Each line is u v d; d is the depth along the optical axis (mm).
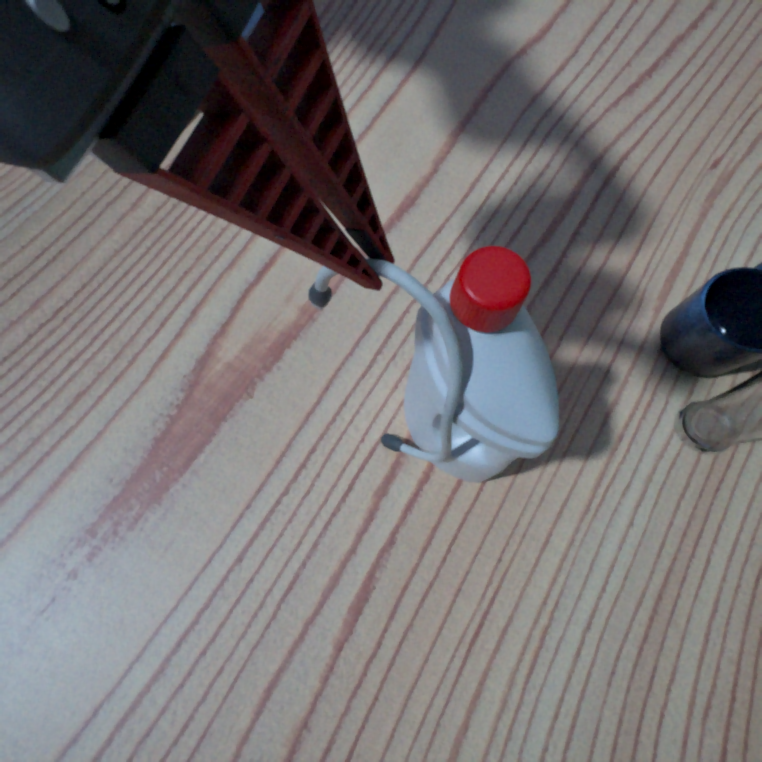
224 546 468
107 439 494
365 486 491
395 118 636
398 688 439
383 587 463
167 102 151
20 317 530
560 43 684
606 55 680
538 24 692
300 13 181
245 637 446
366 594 461
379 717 433
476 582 468
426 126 635
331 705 434
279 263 565
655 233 599
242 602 454
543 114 648
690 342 498
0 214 565
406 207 596
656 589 475
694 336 490
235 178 180
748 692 456
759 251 596
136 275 551
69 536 466
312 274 562
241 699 433
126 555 463
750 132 646
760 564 487
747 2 701
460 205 601
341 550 471
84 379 512
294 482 489
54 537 466
